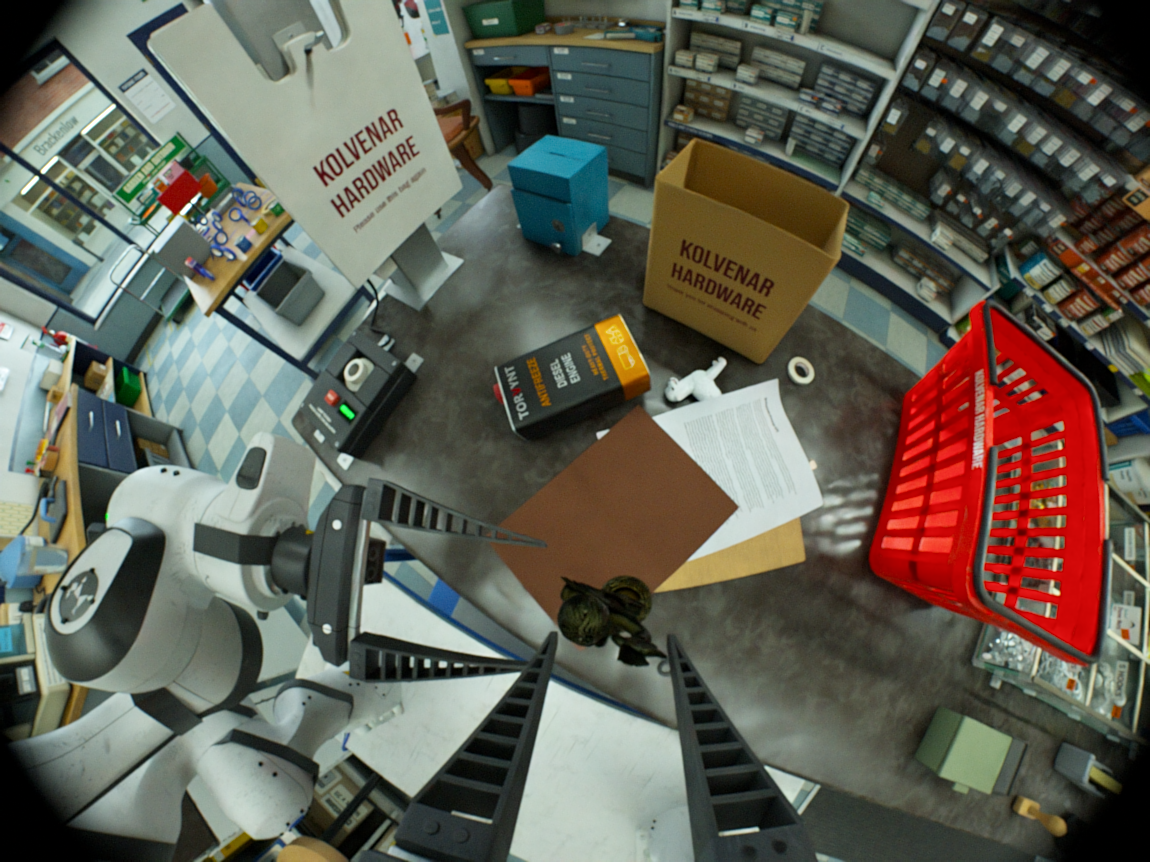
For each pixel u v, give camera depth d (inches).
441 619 22.37
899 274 55.79
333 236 14.83
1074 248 23.43
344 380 21.20
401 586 24.22
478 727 3.82
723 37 41.44
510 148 87.90
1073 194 22.11
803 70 39.11
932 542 15.25
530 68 65.98
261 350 70.50
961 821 7.67
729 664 15.00
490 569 17.92
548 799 16.71
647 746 17.97
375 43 9.70
